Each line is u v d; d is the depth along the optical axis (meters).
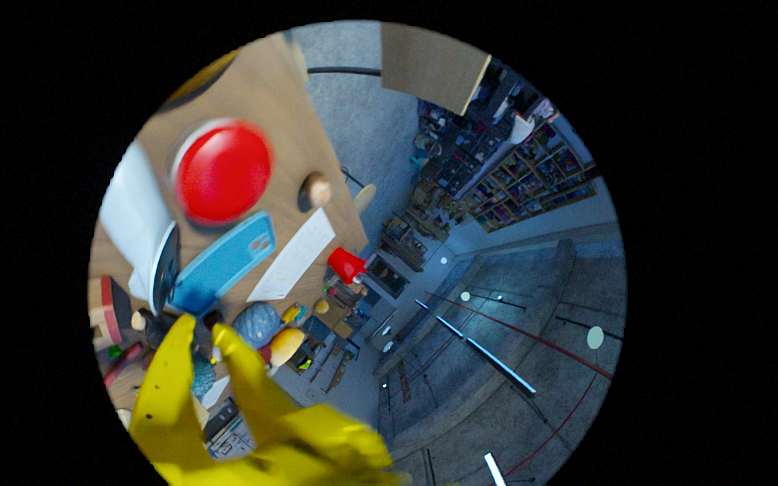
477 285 4.373
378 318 7.876
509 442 0.944
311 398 3.035
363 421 3.366
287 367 3.373
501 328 2.514
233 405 1.800
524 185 1.563
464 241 5.456
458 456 1.363
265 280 0.275
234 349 0.059
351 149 1.167
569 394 0.623
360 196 1.036
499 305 2.960
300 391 3.049
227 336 0.062
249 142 0.052
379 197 2.727
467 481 0.905
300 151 0.138
